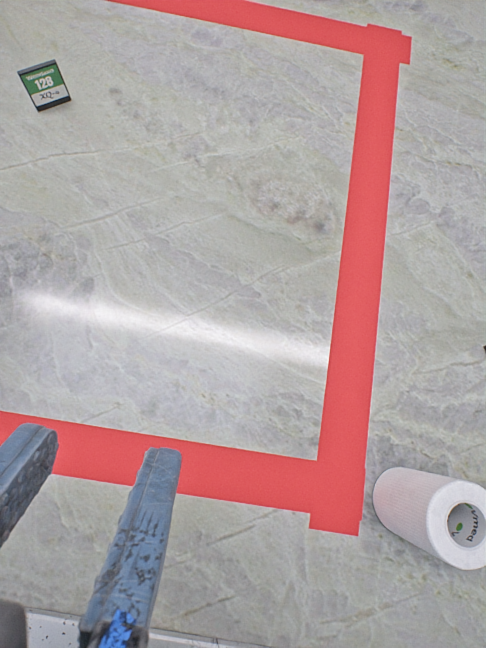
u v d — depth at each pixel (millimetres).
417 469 293
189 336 303
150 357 297
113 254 314
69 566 261
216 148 344
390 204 344
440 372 312
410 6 401
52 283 304
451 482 220
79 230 316
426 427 301
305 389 301
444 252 338
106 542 266
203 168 338
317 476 286
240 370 300
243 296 314
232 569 268
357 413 299
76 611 255
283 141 351
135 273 311
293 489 283
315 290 320
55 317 298
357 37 386
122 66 356
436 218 345
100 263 311
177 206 328
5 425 278
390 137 361
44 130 335
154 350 298
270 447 289
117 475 276
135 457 280
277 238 328
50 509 268
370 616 268
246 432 290
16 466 110
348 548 277
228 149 344
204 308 309
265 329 309
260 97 360
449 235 342
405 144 360
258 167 342
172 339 301
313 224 334
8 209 315
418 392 307
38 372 288
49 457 128
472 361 317
